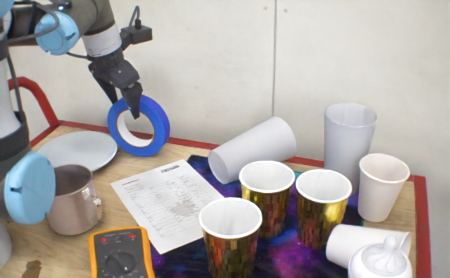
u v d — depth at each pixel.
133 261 0.550
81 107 1.001
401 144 0.786
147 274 0.527
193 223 0.669
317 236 0.596
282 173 0.639
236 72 0.829
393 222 0.655
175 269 0.584
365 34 0.712
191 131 0.930
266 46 0.783
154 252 0.614
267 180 0.655
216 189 0.746
